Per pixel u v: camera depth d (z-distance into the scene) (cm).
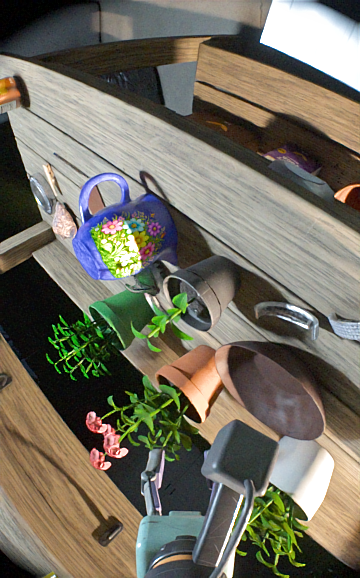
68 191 59.2
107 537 43.1
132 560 45.1
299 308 30.8
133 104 31.7
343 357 30.7
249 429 11.5
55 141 50.1
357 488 44.7
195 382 47.1
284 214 25.9
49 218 81.0
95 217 34.5
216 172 28.7
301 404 40.3
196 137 28.1
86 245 33.2
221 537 11.0
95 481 52.3
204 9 90.1
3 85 44.6
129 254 34.7
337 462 44.5
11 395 59.4
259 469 10.6
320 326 30.7
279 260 29.5
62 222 63.9
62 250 85.4
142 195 39.0
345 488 47.8
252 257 32.1
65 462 53.5
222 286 32.5
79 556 40.8
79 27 117.1
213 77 81.9
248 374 45.4
